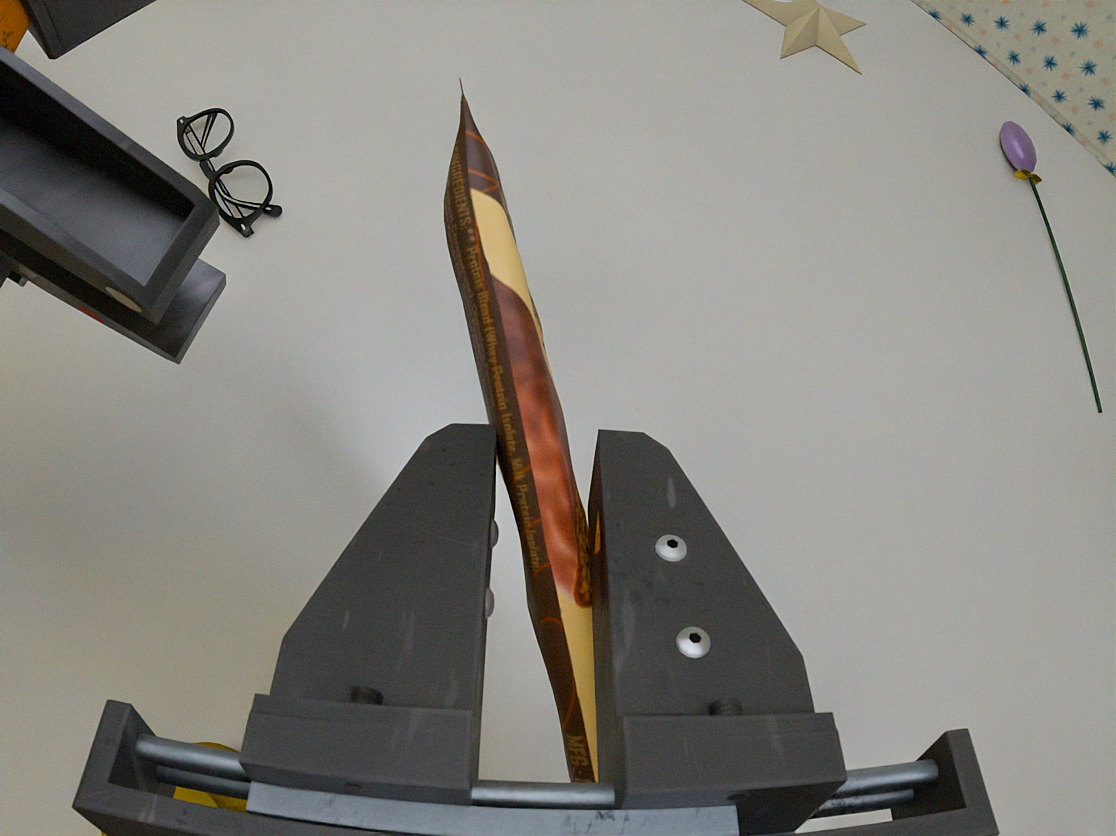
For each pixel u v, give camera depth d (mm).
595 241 506
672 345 488
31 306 469
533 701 421
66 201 127
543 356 160
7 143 123
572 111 538
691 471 465
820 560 454
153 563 427
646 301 496
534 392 153
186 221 128
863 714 427
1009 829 406
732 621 127
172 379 461
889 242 525
